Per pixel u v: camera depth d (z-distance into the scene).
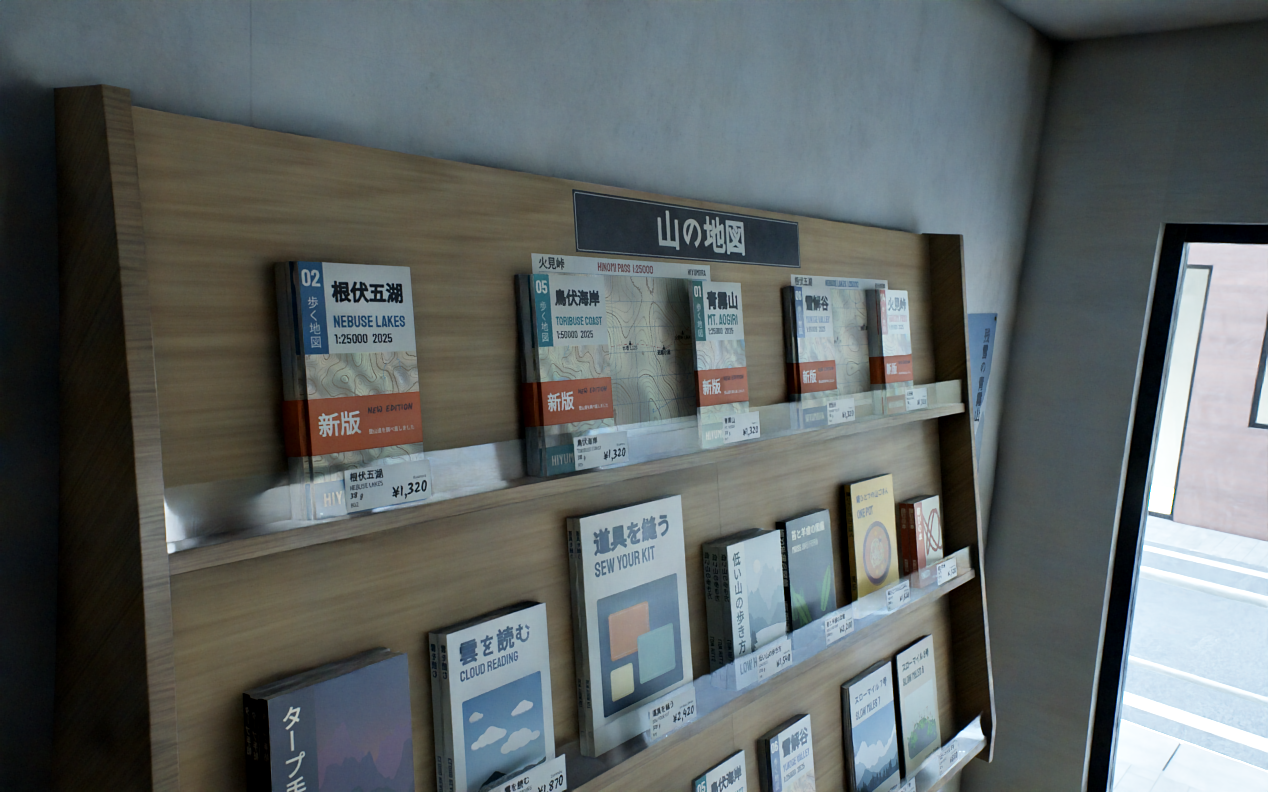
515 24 1.012
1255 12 1.975
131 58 0.735
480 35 0.979
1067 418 2.291
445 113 0.959
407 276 0.859
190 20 0.763
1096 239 2.232
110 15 0.721
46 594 0.743
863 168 1.649
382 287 0.838
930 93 1.804
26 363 0.710
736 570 1.229
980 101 1.989
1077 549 2.295
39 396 0.719
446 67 0.952
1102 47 2.208
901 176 1.765
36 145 0.696
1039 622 2.360
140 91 0.742
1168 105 2.134
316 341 0.786
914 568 1.684
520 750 0.951
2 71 0.676
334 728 0.784
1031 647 2.376
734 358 1.257
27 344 0.708
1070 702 2.328
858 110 1.605
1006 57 2.057
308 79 0.843
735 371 1.257
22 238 0.697
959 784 2.507
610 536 1.073
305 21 0.834
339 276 0.806
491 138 1.008
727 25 1.295
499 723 0.931
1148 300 2.180
